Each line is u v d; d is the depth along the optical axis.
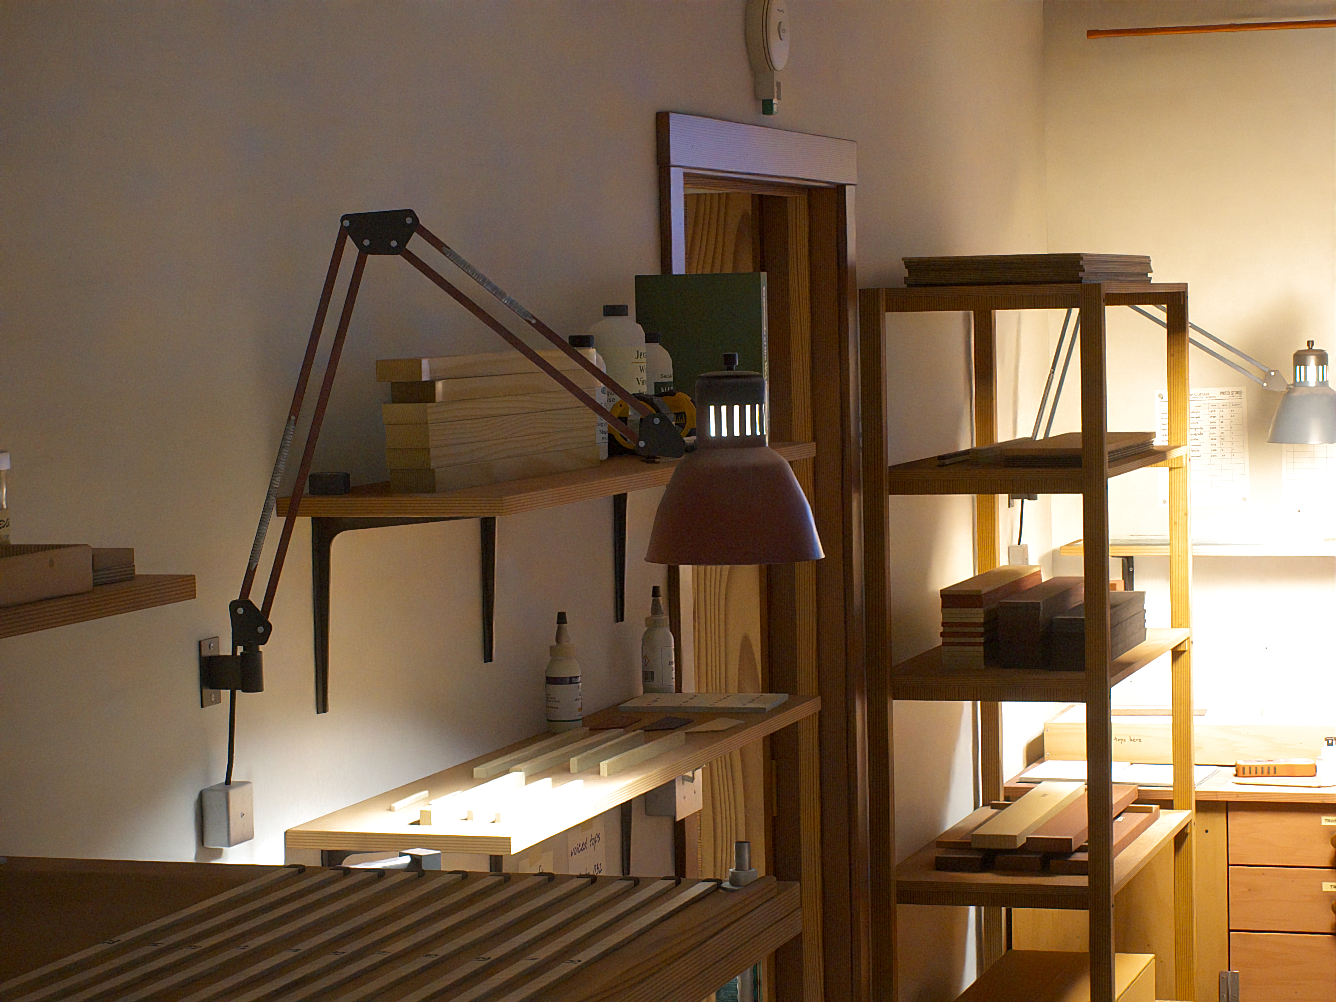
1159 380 6.994
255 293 3.277
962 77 6.282
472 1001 2.080
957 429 6.228
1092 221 7.015
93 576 2.527
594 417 3.796
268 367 3.305
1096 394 5.382
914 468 5.581
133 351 3.026
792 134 5.075
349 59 3.501
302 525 3.382
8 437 2.806
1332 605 6.915
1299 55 6.865
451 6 3.780
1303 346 6.900
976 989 5.867
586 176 4.223
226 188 3.215
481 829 3.307
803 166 5.135
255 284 3.277
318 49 3.425
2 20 2.799
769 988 5.468
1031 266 5.521
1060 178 7.030
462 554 3.807
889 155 5.736
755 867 5.455
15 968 2.236
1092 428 5.387
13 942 2.330
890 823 5.533
